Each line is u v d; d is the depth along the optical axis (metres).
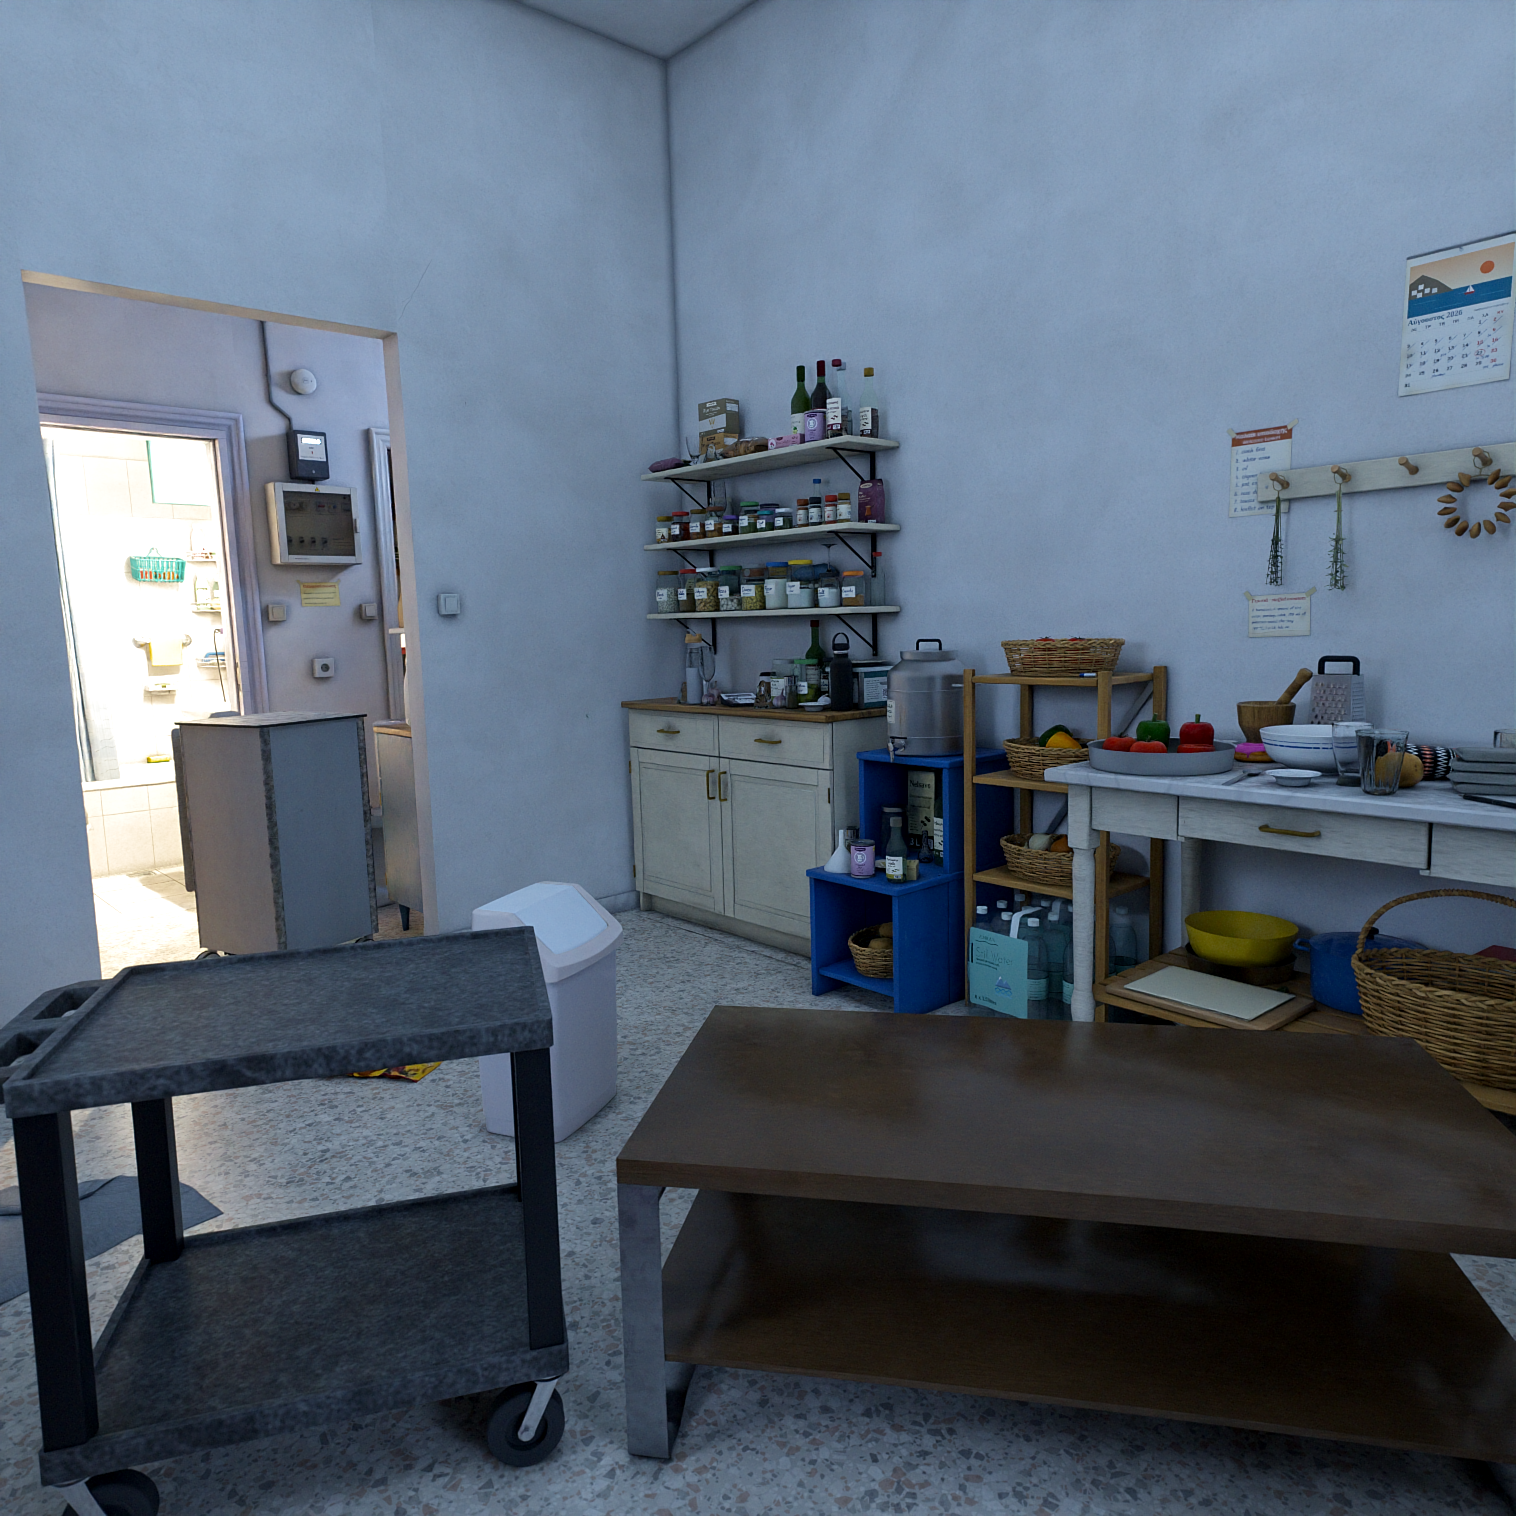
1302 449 2.724
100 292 3.233
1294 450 2.738
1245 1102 1.638
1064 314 3.163
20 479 3.054
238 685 4.794
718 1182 1.491
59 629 3.137
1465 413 2.468
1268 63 2.701
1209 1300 1.632
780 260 3.981
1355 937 2.573
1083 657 3.021
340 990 1.666
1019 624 3.381
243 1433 1.448
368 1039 1.435
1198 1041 1.868
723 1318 1.614
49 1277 1.373
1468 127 2.419
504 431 3.992
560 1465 1.567
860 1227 1.839
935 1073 1.763
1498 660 2.469
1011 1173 1.447
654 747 4.256
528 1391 1.557
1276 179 2.711
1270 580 2.759
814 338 3.896
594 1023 2.613
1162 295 2.946
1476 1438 1.368
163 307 4.512
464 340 3.866
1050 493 3.254
